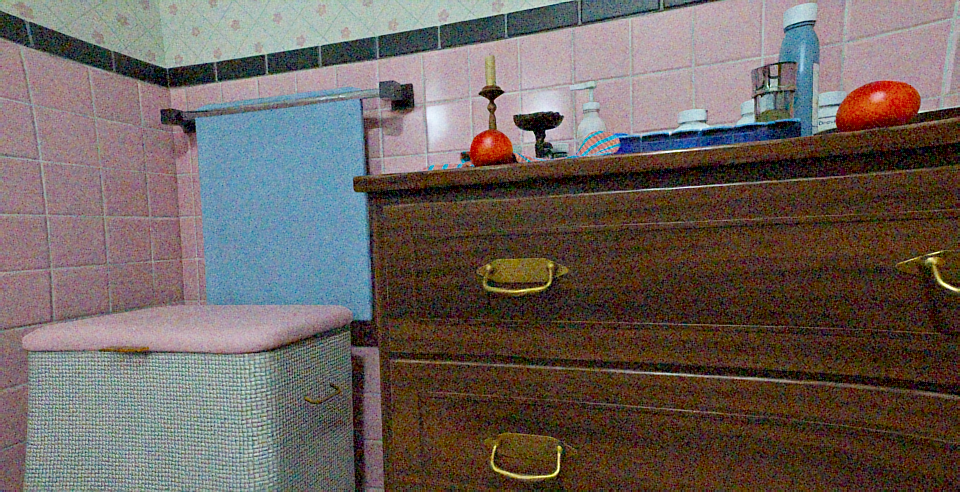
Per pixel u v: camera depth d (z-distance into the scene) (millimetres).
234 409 896
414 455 733
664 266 620
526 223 670
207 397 913
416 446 732
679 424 622
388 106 1243
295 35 1323
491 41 1158
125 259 1318
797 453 587
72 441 1008
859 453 571
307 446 989
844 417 573
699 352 612
